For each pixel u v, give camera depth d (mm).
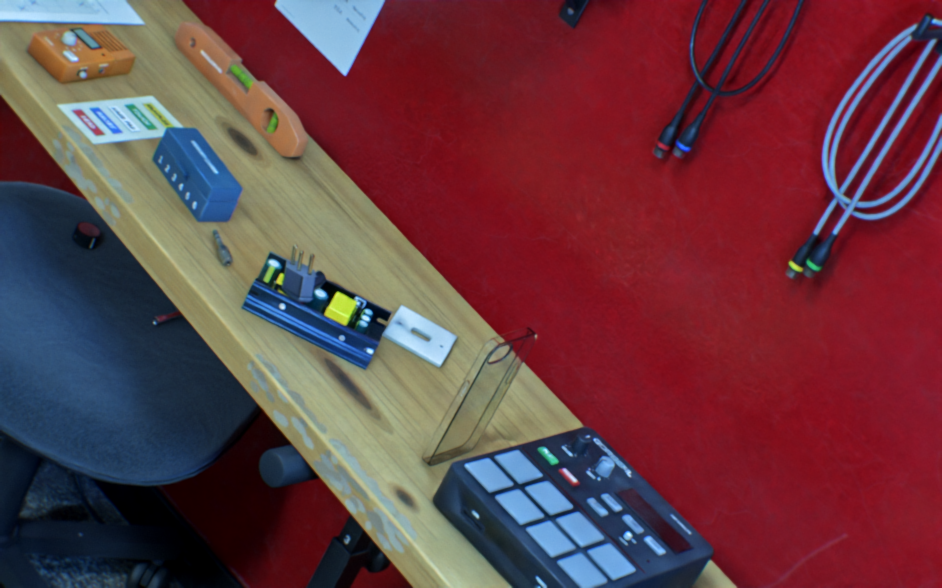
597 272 2392
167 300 2540
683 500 2355
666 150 2290
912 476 2171
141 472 2322
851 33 2153
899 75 2125
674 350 2339
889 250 2156
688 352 2328
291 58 2647
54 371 2333
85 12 2500
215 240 2234
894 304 2160
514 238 2460
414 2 2511
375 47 2558
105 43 2416
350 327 2199
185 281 2158
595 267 2393
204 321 2143
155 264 2188
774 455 2274
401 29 2529
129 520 2938
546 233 2430
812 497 2250
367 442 2066
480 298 2503
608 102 2354
